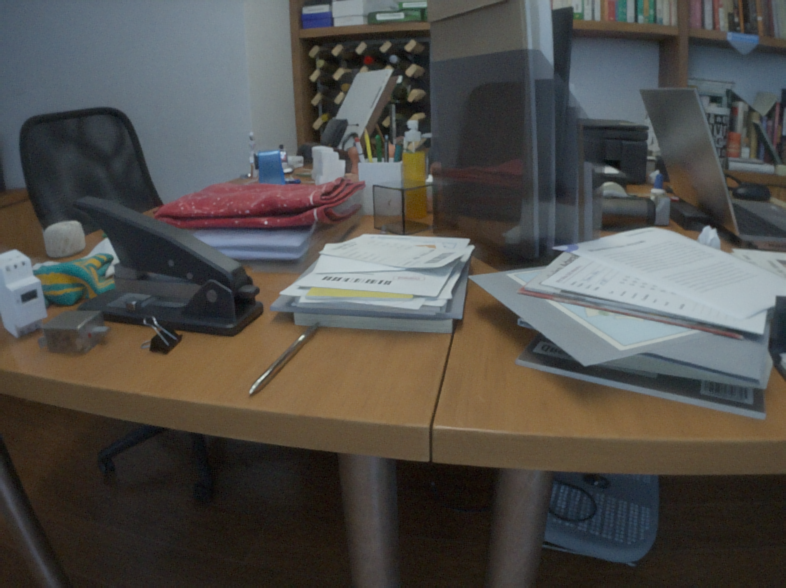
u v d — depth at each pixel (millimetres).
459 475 1399
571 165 643
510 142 624
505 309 564
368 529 510
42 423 1623
